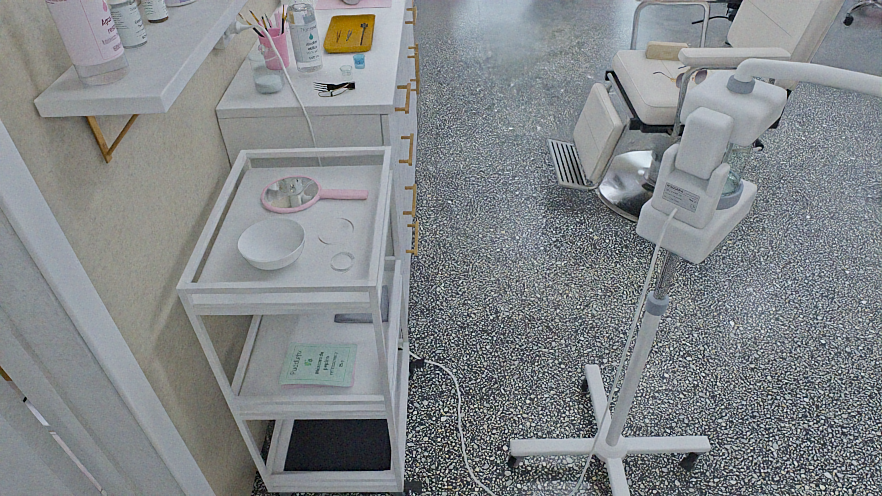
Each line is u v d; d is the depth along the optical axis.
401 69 1.788
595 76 3.349
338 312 1.021
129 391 0.937
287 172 1.321
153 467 1.065
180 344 1.151
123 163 0.954
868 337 1.875
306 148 1.310
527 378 1.796
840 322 1.927
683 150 0.922
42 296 0.767
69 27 0.703
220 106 1.346
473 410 1.716
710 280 2.092
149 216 1.038
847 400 1.701
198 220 1.247
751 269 2.129
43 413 0.951
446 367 1.836
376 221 1.107
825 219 2.335
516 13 4.135
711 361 1.824
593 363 1.832
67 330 0.812
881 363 1.796
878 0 3.896
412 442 1.643
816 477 1.527
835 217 2.343
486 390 1.768
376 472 1.475
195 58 0.836
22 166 0.702
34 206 0.722
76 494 1.053
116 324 0.926
